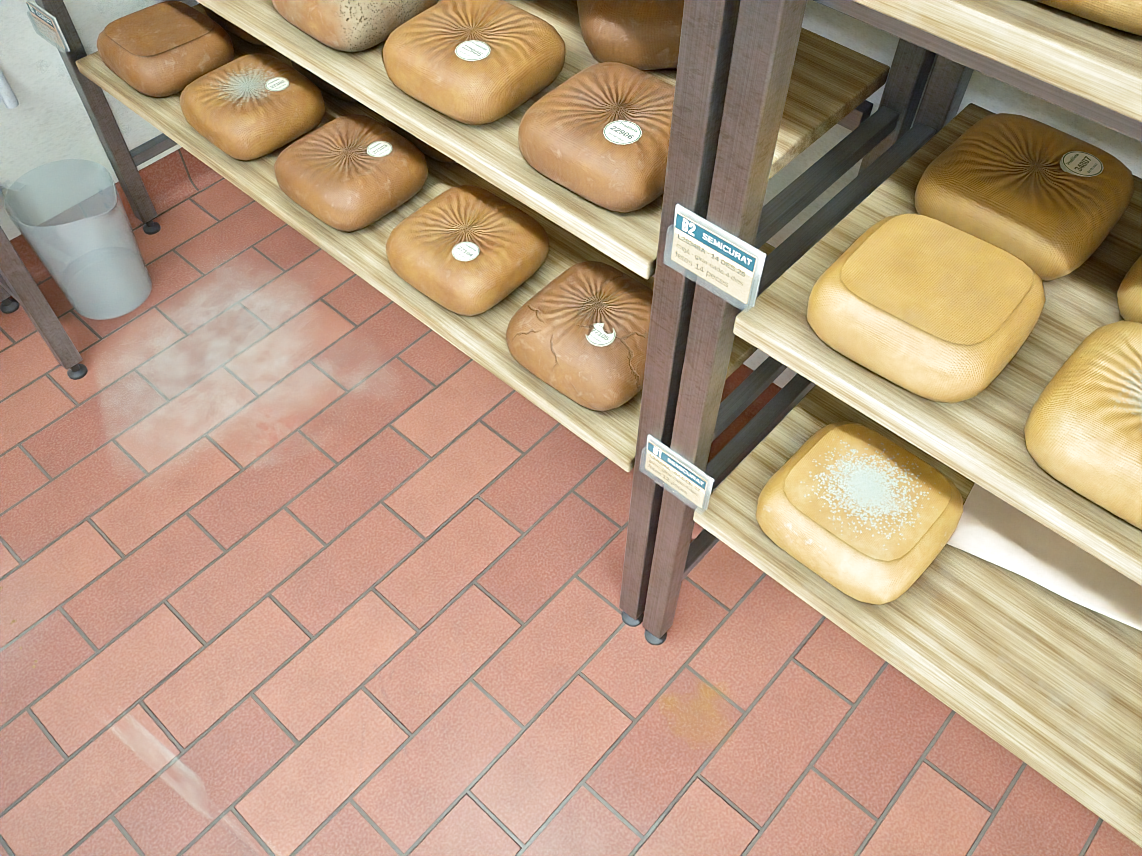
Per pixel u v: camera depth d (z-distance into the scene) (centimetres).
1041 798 135.8
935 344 77.2
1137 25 52.3
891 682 146.0
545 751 139.4
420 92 103.2
